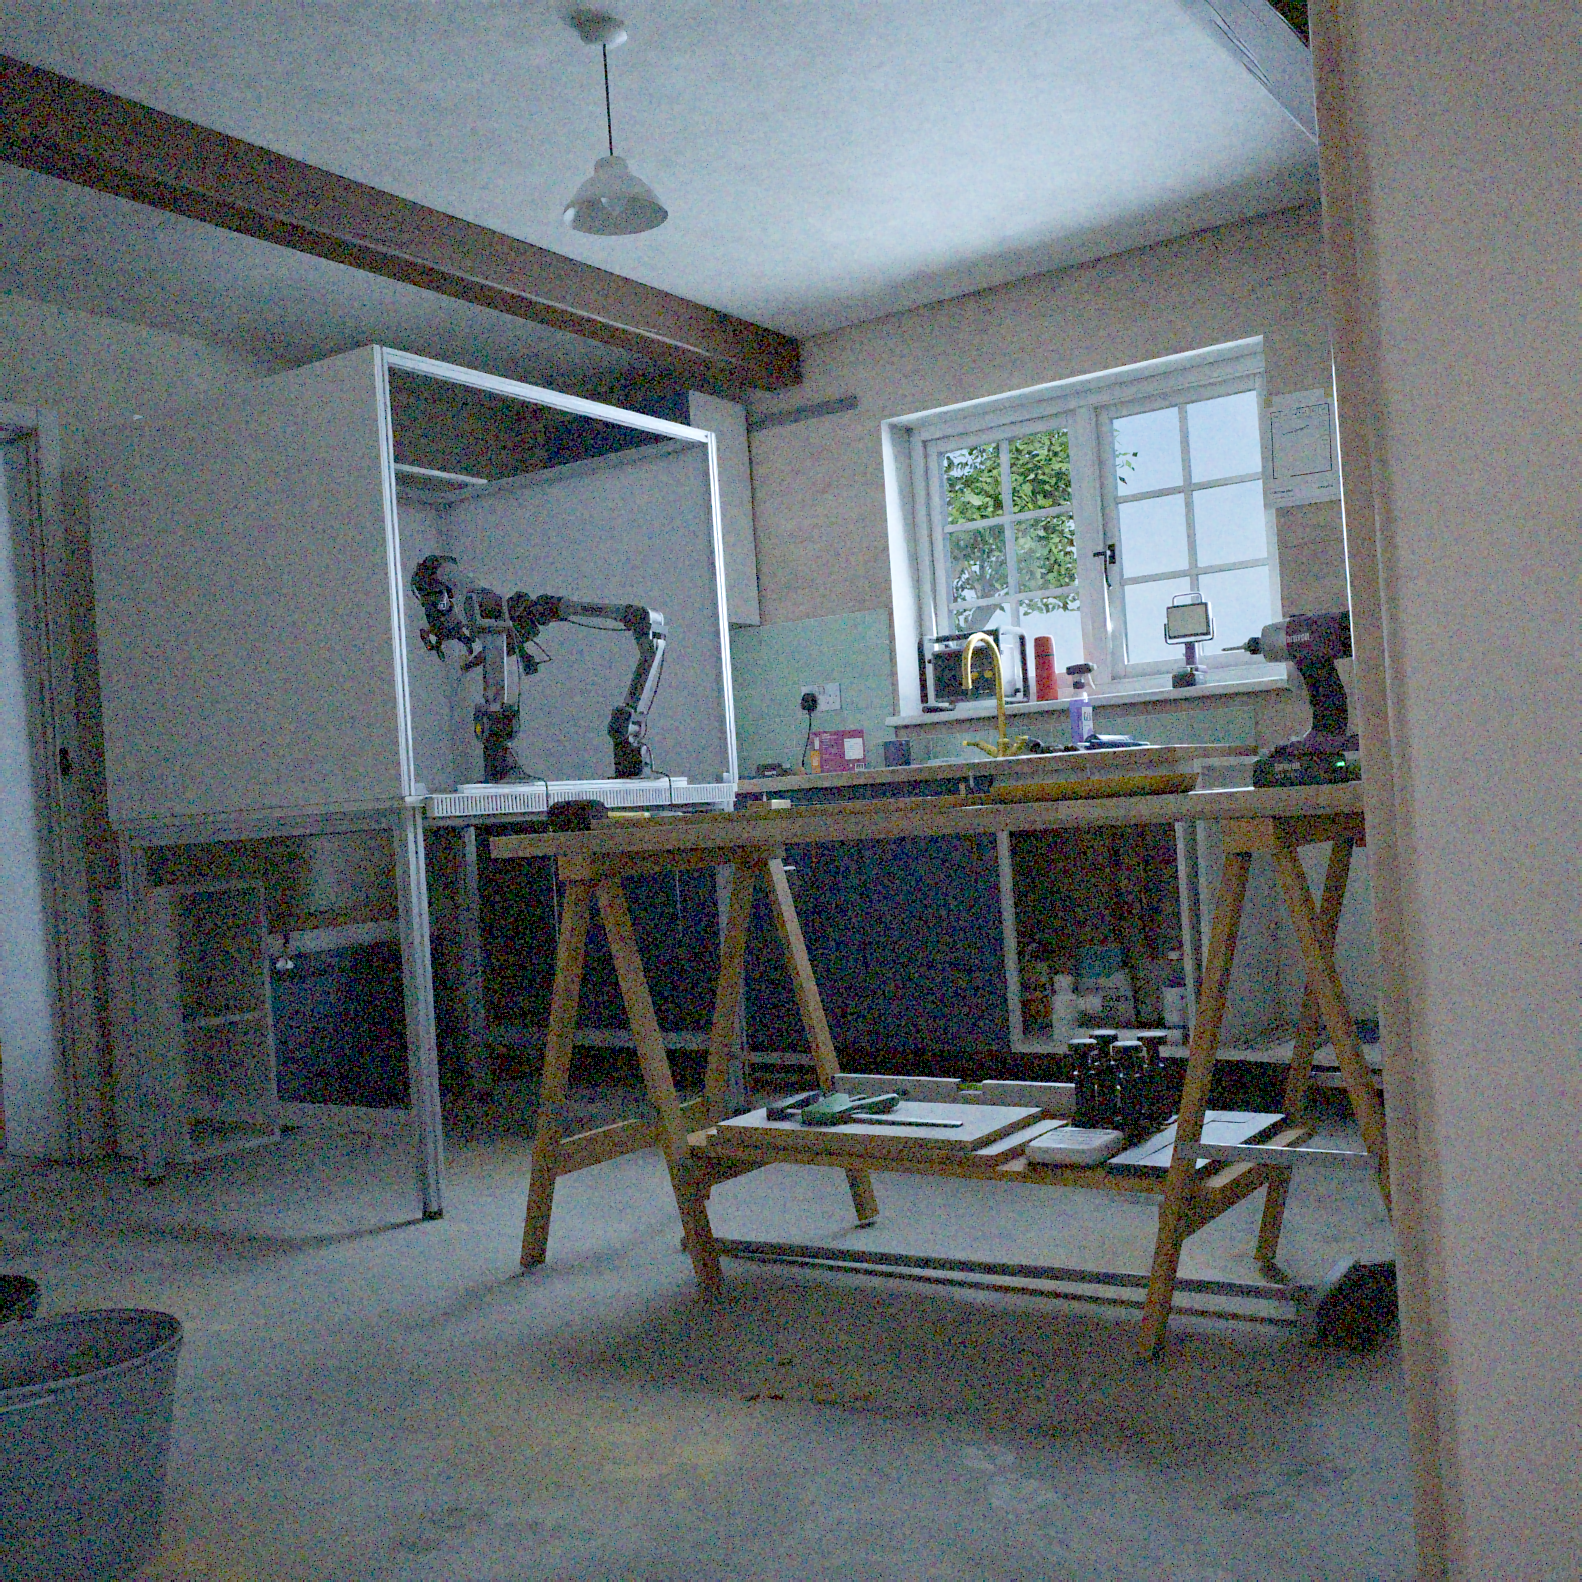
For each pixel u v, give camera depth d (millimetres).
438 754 4897
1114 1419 2089
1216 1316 2466
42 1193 3958
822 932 4496
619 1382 2351
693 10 3031
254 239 4028
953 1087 2953
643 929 4864
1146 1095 2662
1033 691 4956
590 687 4668
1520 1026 240
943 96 3473
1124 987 4406
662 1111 2762
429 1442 2168
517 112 3413
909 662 5075
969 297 4831
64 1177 4139
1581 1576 238
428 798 3435
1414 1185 264
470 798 3514
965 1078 4595
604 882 2825
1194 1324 2436
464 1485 2017
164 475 3810
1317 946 2120
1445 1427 249
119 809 3948
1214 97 3570
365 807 3466
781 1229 3150
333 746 3508
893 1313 2584
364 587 3439
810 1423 2145
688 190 3899
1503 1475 244
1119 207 4206
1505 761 240
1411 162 245
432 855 5415
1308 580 4286
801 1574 1723
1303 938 2131
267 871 4870
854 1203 3142
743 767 5348
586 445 5275
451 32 3053
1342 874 2603
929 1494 1900
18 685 4414
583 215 3125
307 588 3540
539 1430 2184
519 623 4174
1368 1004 4167
